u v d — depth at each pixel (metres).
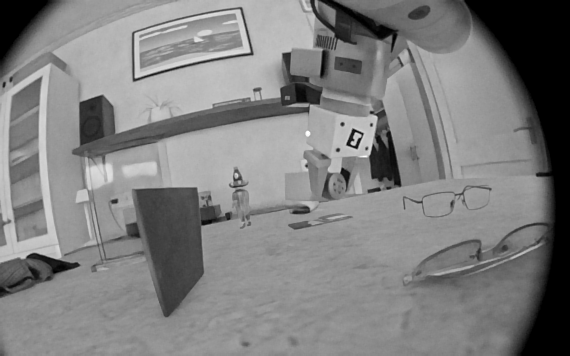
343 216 0.483
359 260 0.226
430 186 0.789
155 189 0.193
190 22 1.421
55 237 1.102
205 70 1.468
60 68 1.247
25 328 0.154
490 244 0.160
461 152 1.450
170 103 1.471
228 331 0.145
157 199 0.193
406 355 0.085
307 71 0.263
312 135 0.333
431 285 0.137
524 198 0.259
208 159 1.510
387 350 0.093
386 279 0.169
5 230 1.073
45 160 1.069
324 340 0.116
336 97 0.282
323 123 0.305
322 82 0.269
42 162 1.069
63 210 1.199
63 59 1.380
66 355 0.118
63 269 0.458
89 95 1.427
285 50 1.484
